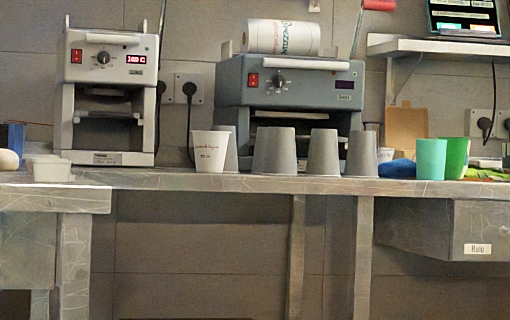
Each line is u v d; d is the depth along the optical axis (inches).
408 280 134.40
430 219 114.08
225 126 108.56
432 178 108.92
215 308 129.15
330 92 114.14
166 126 127.35
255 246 130.03
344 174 109.55
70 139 111.48
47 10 124.04
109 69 111.39
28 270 77.68
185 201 128.05
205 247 128.71
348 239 132.57
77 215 64.85
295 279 128.13
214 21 128.31
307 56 122.03
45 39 124.07
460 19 128.36
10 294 123.89
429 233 114.21
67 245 64.76
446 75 134.92
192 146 128.08
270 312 130.64
